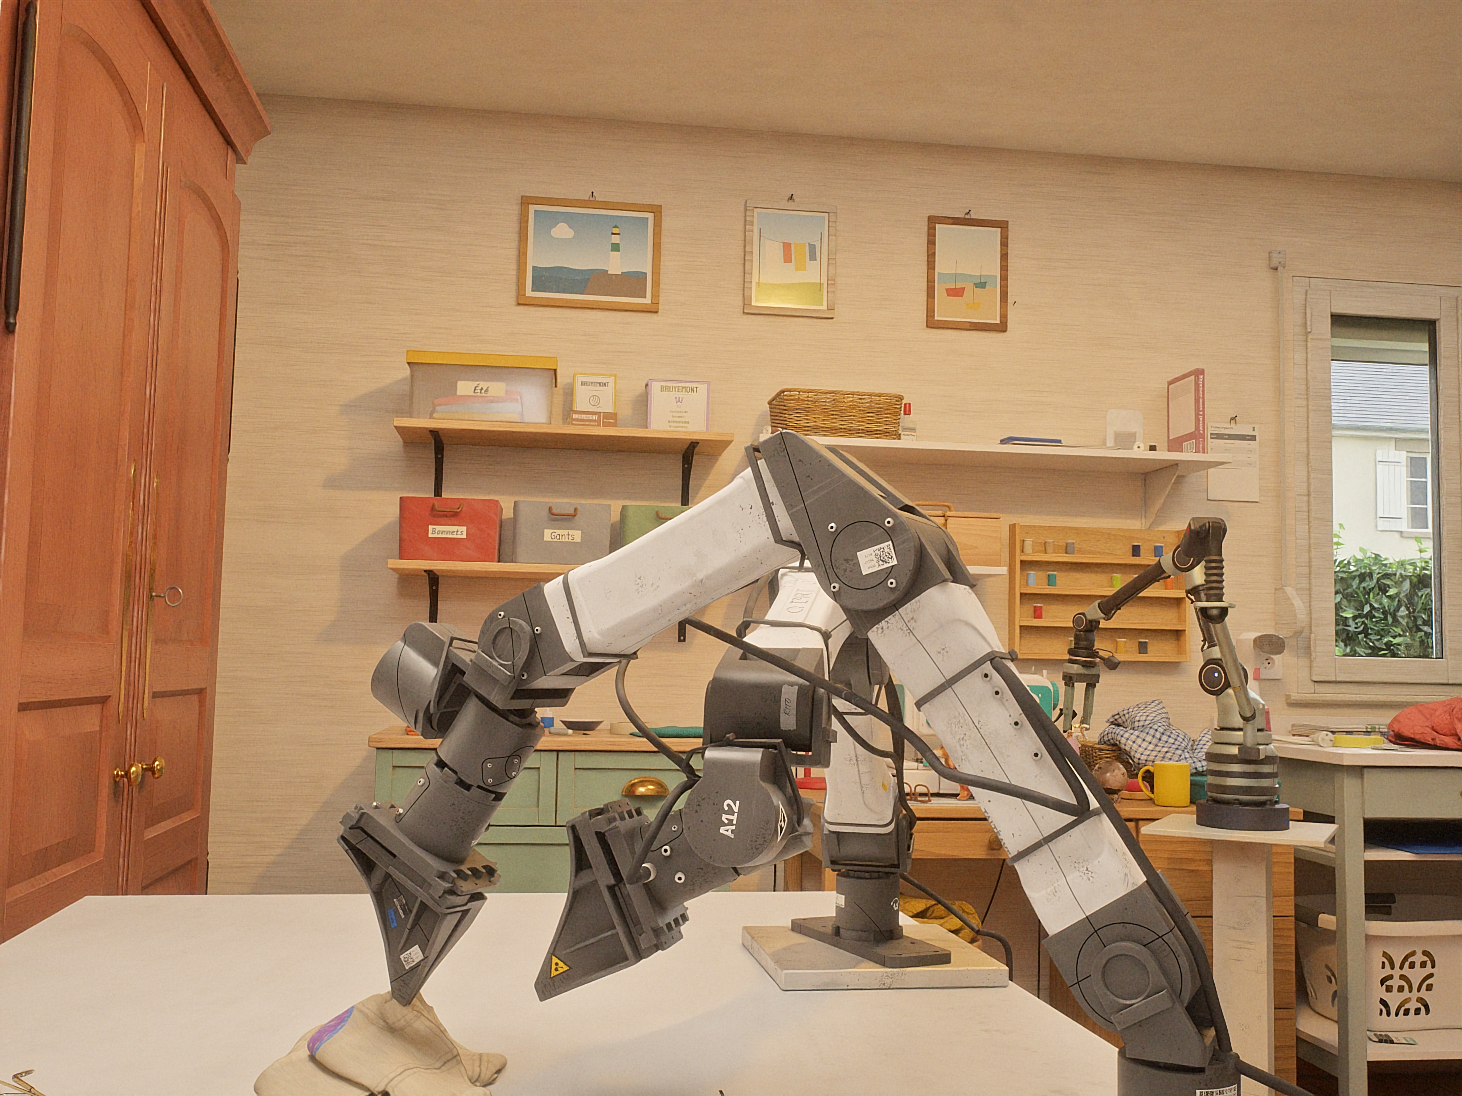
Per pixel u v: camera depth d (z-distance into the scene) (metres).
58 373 1.701
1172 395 3.673
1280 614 3.701
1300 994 3.605
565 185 3.554
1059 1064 1.018
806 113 3.520
